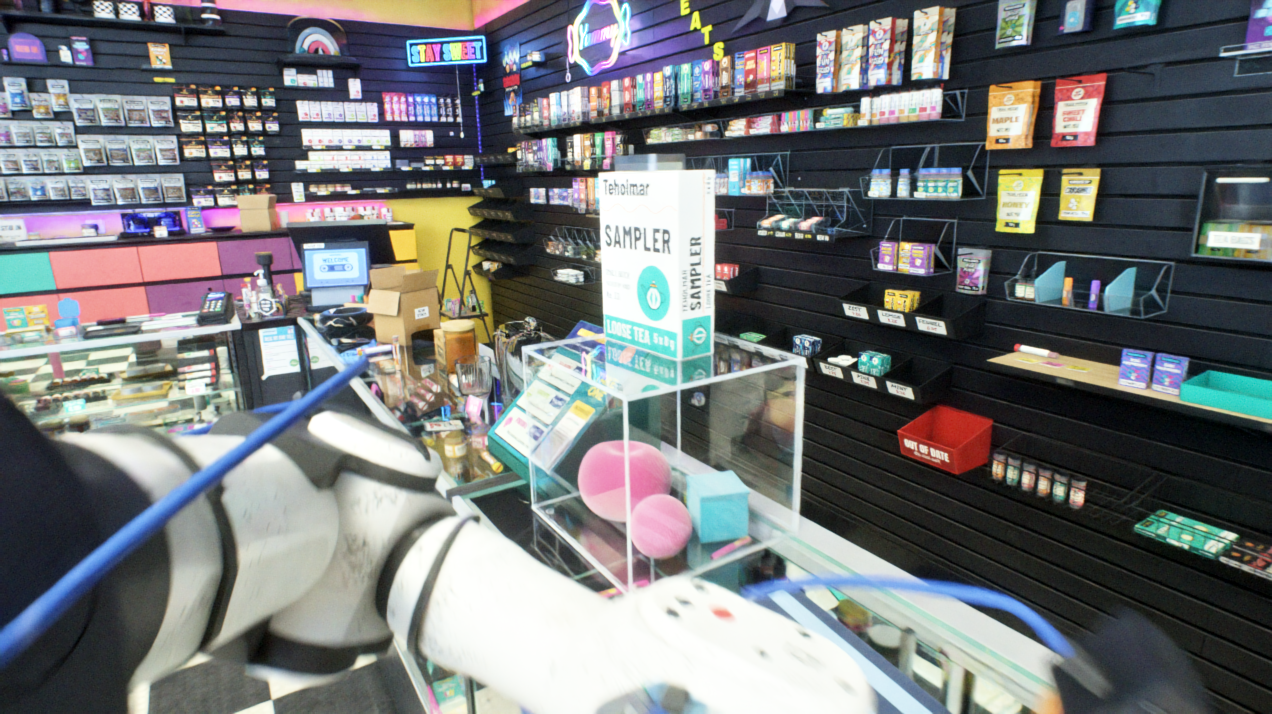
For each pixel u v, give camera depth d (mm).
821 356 2541
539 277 4886
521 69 4628
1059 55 1835
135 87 4214
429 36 5060
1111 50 1733
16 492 150
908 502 2470
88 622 149
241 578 262
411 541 382
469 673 361
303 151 4764
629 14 3368
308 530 318
